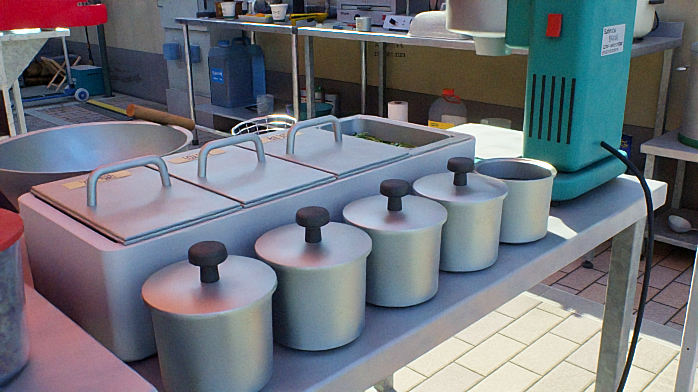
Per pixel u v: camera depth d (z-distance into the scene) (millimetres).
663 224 2606
